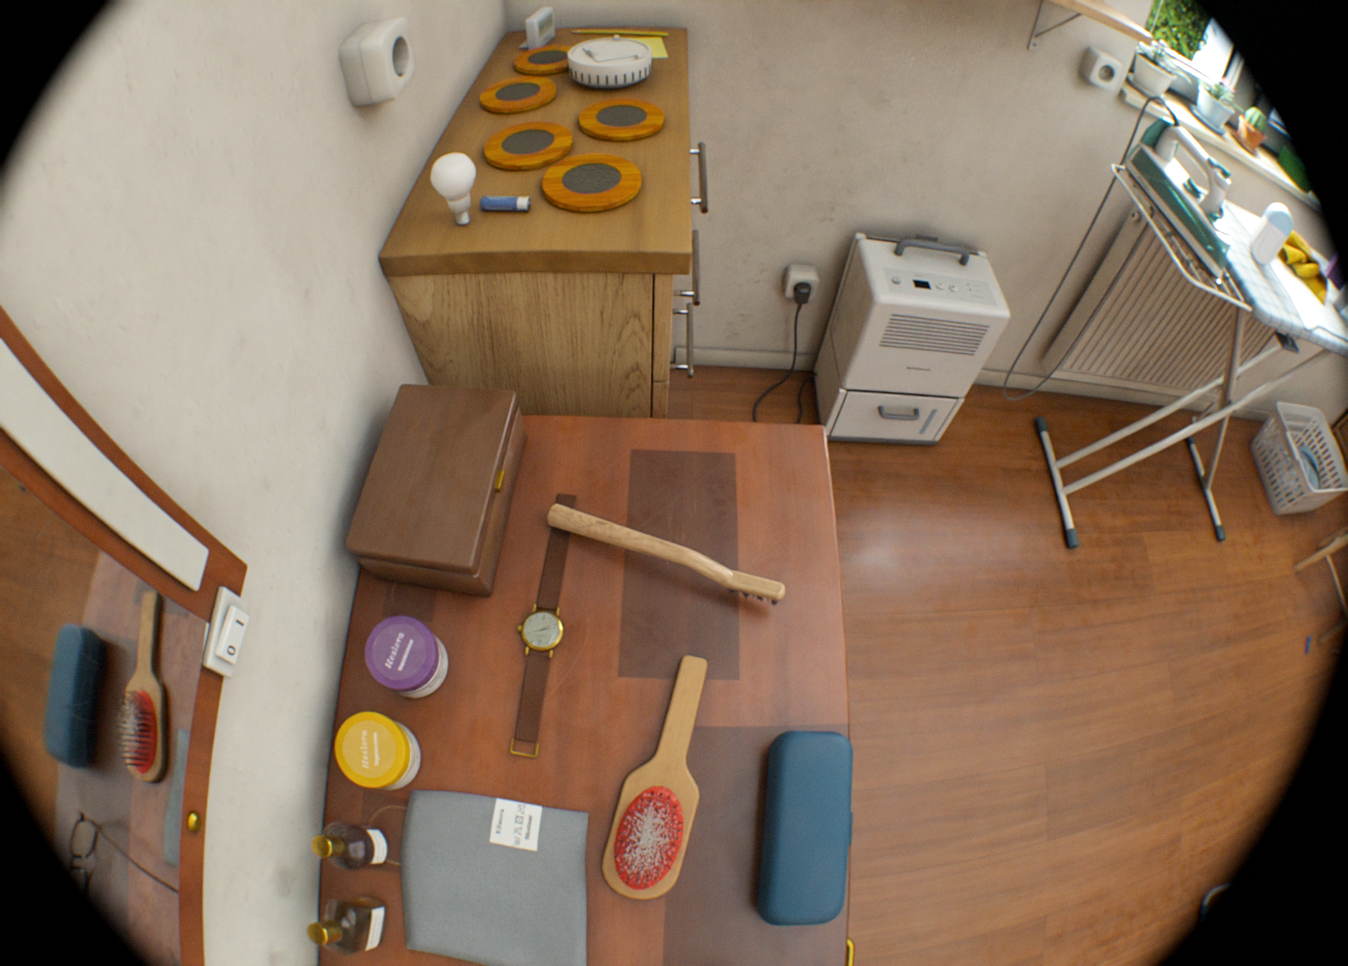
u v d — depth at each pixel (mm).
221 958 243
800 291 1329
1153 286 1137
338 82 417
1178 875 889
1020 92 892
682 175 623
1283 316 633
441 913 398
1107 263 1151
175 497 295
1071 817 1031
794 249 1308
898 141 1043
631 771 473
